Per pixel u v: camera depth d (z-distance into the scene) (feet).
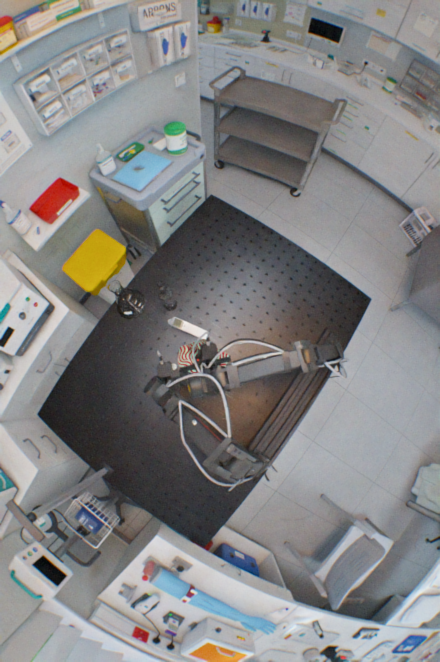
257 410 3.544
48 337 3.197
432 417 6.074
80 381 3.483
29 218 3.272
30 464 2.848
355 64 4.690
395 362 6.334
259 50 5.076
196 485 3.283
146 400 3.477
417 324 6.572
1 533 2.544
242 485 3.304
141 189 3.621
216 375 2.447
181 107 4.275
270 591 3.187
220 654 2.232
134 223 4.647
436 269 4.716
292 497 5.626
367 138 5.963
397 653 2.399
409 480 5.722
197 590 2.805
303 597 4.994
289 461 5.799
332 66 5.095
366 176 7.431
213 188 7.127
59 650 1.392
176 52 2.732
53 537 3.602
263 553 4.973
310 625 2.839
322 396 6.112
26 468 2.830
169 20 2.008
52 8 0.688
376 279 6.767
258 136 5.769
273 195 7.153
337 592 3.018
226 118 5.905
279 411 3.405
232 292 3.802
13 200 2.857
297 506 5.582
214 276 3.840
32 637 1.328
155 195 3.704
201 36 5.369
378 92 4.890
